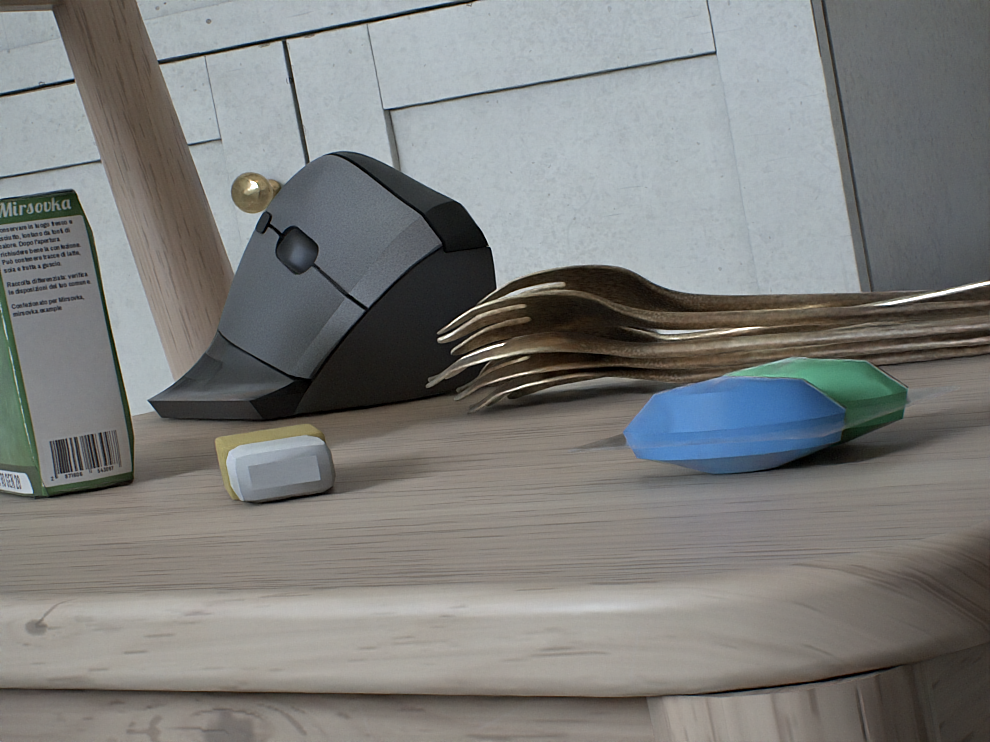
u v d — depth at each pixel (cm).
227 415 58.9
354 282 57.3
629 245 146.1
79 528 38.5
